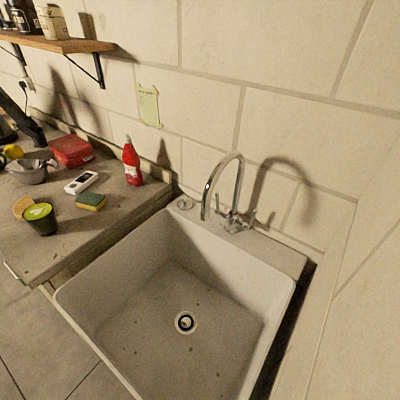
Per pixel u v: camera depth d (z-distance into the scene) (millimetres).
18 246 712
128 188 962
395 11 395
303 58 506
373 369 173
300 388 317
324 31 462
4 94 1040
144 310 914
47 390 1130
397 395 138
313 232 720
